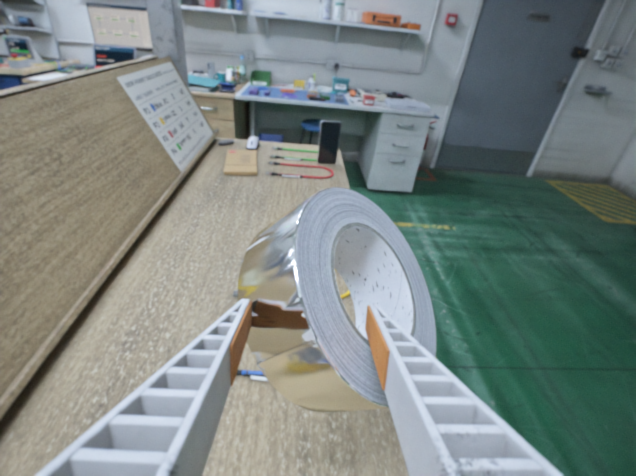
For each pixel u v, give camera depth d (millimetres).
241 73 2929
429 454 83
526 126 3467
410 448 97
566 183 3715
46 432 400
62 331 494
